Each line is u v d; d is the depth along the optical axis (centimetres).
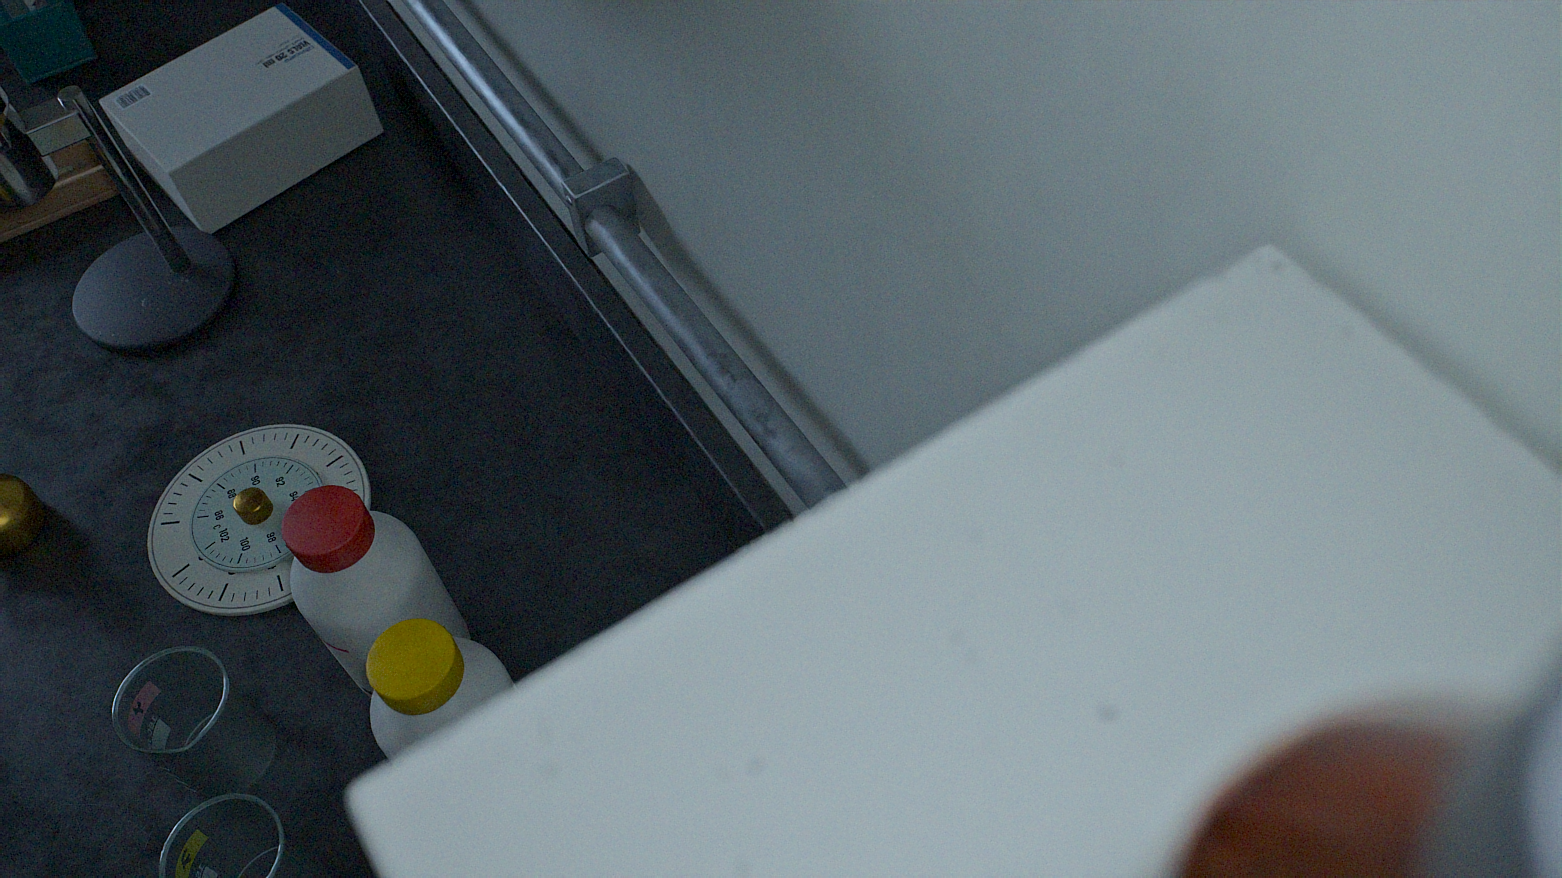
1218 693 21.9
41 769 77.4
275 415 91.8
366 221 102.5
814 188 48.9
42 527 87.4
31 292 99.9
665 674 22.6
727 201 58.0
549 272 91.3
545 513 85.9
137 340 95.1
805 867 20.6
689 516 85.2
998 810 20.9
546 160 70.9
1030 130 34.5
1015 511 24.1
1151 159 30.7
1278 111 26.4
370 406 91.8
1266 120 26.8
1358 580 23.0
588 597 82.1
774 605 23.3
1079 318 37.1
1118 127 31.2
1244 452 24.6
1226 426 25.0
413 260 99.8
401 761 22.0
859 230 47.2
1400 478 24.1
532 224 88.9
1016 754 21.5
